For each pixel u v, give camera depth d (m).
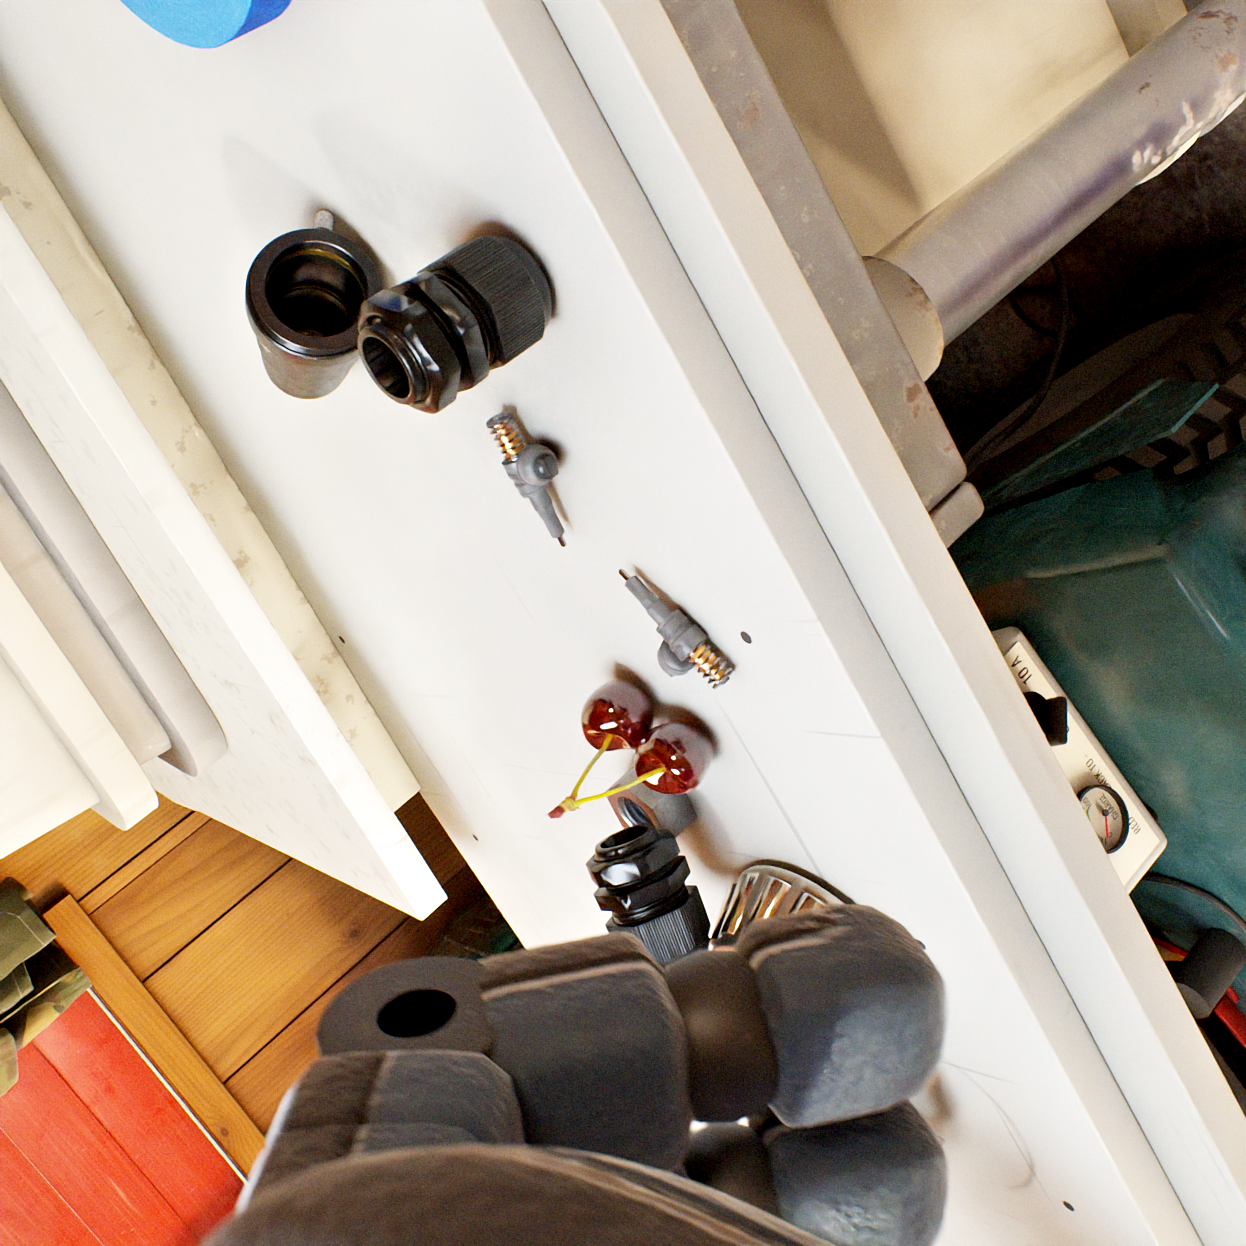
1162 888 1.047
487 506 0.525
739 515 0.417
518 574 0.541
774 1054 0.122
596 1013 0.118
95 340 0.649
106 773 0.738
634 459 0.438
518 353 0.409
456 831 0.782
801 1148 0.130
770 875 0.526
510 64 0.369
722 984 0.123
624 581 0.487
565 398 0.445
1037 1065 0.487
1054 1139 0.510
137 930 2.274
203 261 0.571
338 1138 0.105
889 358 0.432
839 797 0.473
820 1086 0.122
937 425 0.443
